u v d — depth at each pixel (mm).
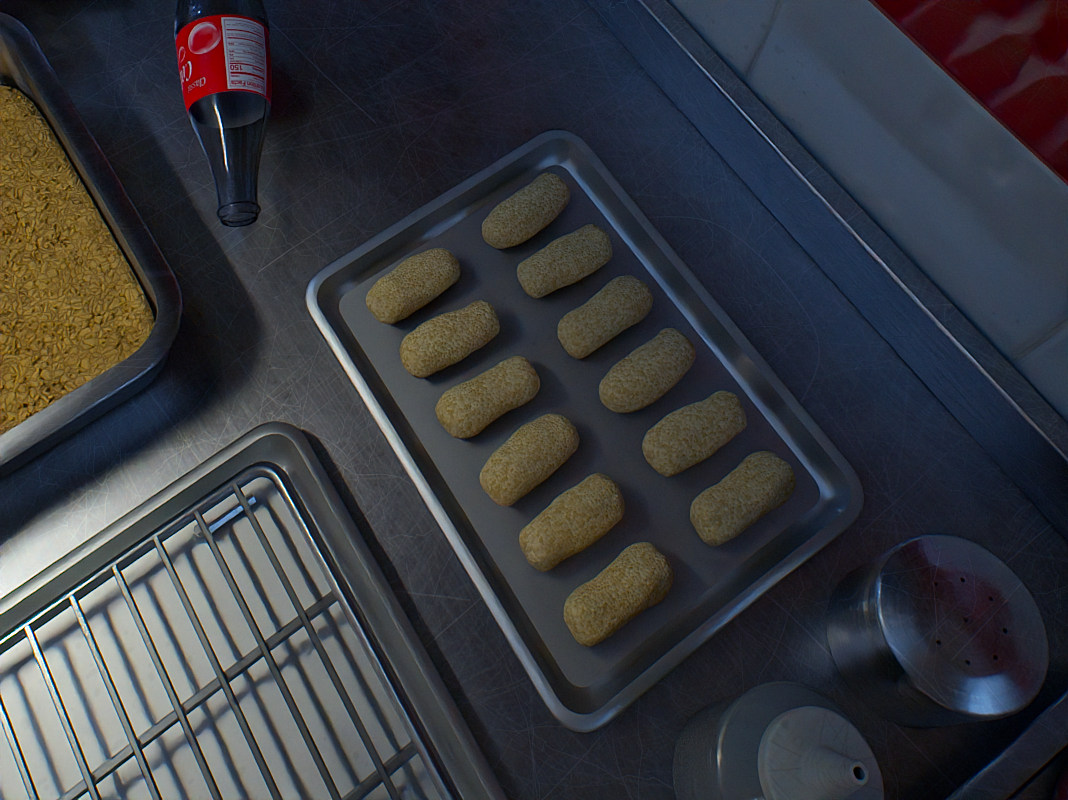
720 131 735
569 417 671
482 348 691
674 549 638
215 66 724
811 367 687
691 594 628
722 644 618
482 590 616
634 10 753
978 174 578
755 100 705
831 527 631
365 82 782
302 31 802
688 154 754
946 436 669
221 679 589
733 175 747
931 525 647
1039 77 511
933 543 560
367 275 712
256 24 749
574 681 609
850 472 645
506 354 689
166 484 657
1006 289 606
